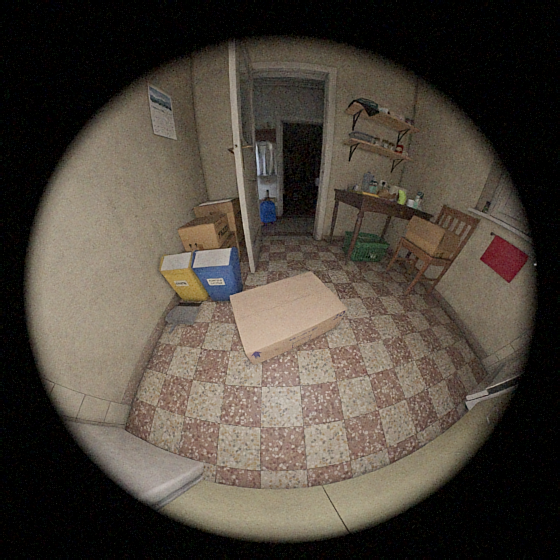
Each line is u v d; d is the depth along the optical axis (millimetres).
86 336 272
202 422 430
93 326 314
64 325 181
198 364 651
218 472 271
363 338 769
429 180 803
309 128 3072
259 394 559
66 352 167
